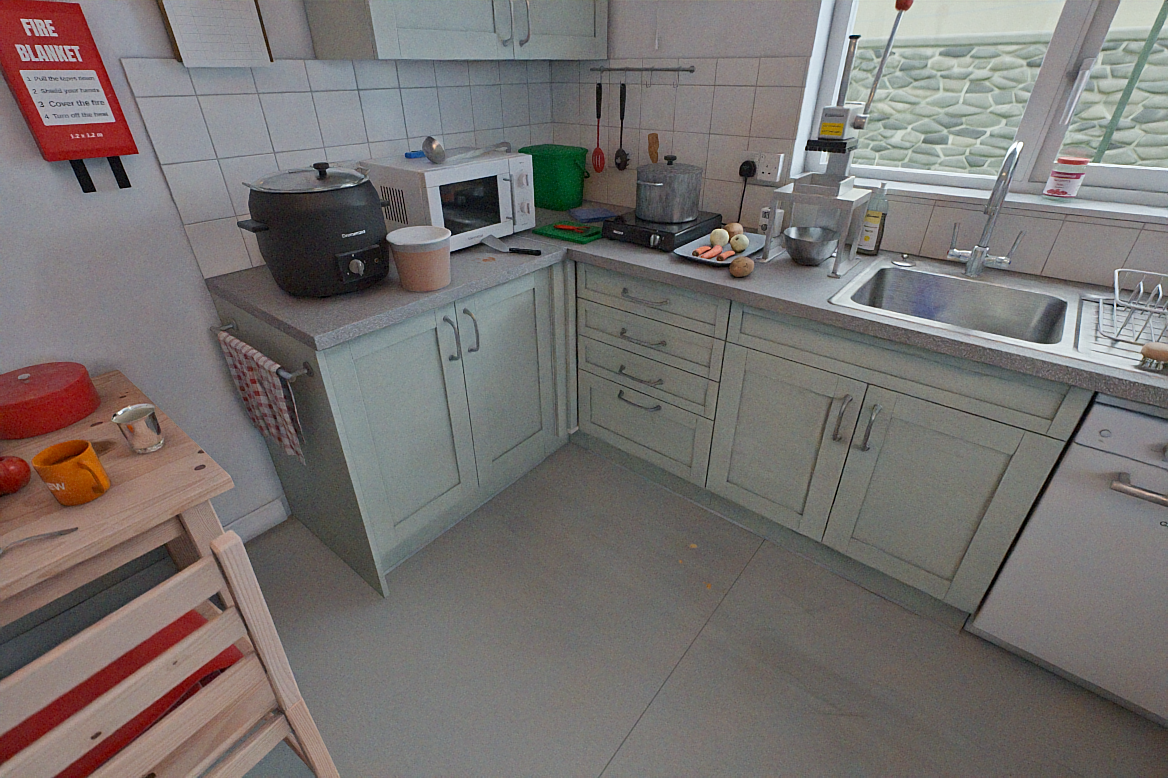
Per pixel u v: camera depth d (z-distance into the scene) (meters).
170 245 1.493
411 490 1.687
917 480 1.436
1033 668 1.510
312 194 1.299
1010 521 1.325
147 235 1.449
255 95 1.529
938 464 1.386
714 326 1.631
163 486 1.060
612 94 2.173
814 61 1.729
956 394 1.289
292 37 1.562
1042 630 1.388
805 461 1.626
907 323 1.284
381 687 1.470
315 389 1.368
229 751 1.339
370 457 1.517
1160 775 1.291
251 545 1.906
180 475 1.087
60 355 1.391
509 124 2.240
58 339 1.379
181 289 1.545
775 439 1.662
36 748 0.653
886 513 1.528
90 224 1.357
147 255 1.462
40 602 0.953
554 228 1.997
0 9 1.121
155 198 1.437
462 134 2.082
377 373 1.457
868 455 1.485
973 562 1.421
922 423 1.363
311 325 1.294
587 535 1.934
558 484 2.169
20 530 0.964
